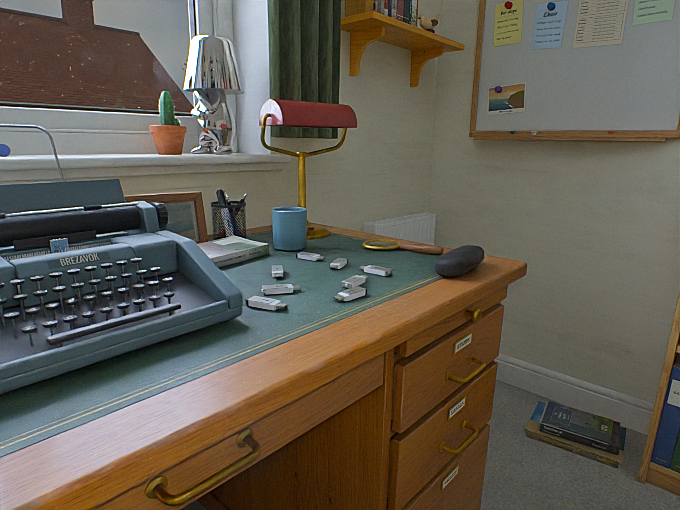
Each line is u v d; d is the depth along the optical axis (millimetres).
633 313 1515
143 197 903
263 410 435
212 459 451
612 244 1523
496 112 1700
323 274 821
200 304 578
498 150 1737
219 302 566
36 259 515
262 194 1298
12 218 575
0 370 394
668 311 1444
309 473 849
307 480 858
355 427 735
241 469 484
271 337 551
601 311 1584
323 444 803
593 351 1626
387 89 1634
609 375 1602
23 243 563
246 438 473
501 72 1662
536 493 1275
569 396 1700
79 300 513
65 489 307
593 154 1514
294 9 1127
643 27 1345
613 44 1405
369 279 794
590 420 1503
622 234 1497
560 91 1536
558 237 1641
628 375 1559
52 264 521
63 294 530
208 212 1176
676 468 1249
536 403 1729
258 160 1223
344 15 1409
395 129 1714
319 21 1227
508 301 1819
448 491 894
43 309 486
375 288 745
